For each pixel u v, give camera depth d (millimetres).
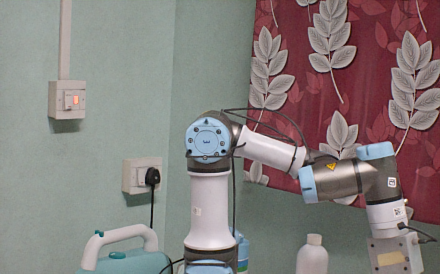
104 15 1719
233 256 1214
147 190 1839
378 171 1152
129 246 1876
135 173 1802
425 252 1410
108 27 1733
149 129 1872
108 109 1767
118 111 1790
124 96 1797
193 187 1201
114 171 1806
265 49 1532
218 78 1785
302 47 1461
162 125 1903
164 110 1901
